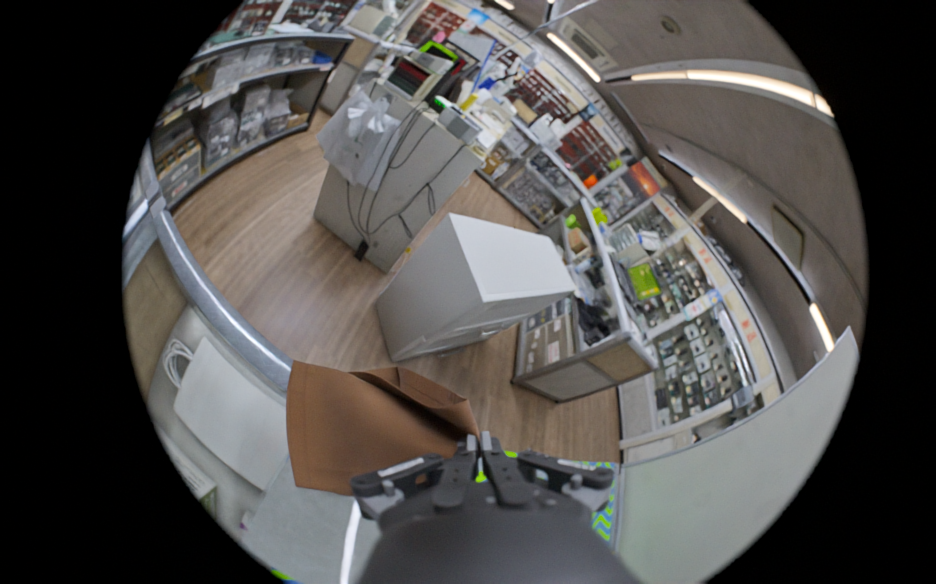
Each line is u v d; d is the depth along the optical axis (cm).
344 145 84.3
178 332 15.6
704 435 162.8
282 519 6.7
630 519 33.6
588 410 213.8
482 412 137.0
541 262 117.8
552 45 318.3
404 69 68.7
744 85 45.5
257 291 77.2
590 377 150.5
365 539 11.8
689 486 28.6
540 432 157.6
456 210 234.3
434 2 254.3
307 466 14.0
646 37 96.6
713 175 187.7
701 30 40.0
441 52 76.4
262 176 96.6
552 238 290.7
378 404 18.8
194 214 49.7
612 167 463.0
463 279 80.4
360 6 133.4
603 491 7.1
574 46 236.4
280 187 106.5
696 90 103.6
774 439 15.3
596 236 190.8
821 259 41.1
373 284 132.6
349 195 109.2
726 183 165.1
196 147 33.3
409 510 5.7
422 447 15.2
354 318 113.7
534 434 152.9
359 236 126.8
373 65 157.2
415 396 26.2
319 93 115.2
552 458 10.5
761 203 110.5
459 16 292.3
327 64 94.8
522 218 340.2
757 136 68.5
